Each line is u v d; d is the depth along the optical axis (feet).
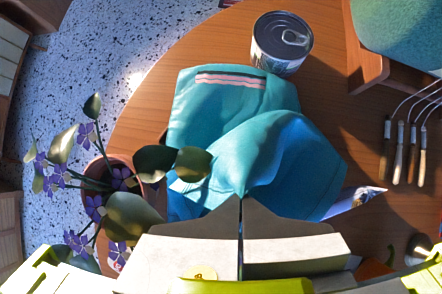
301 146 0.802
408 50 0.481
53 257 0.215
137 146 0.897
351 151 0.844
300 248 0.198
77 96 3.603
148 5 3.744
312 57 0.900
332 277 0.180
